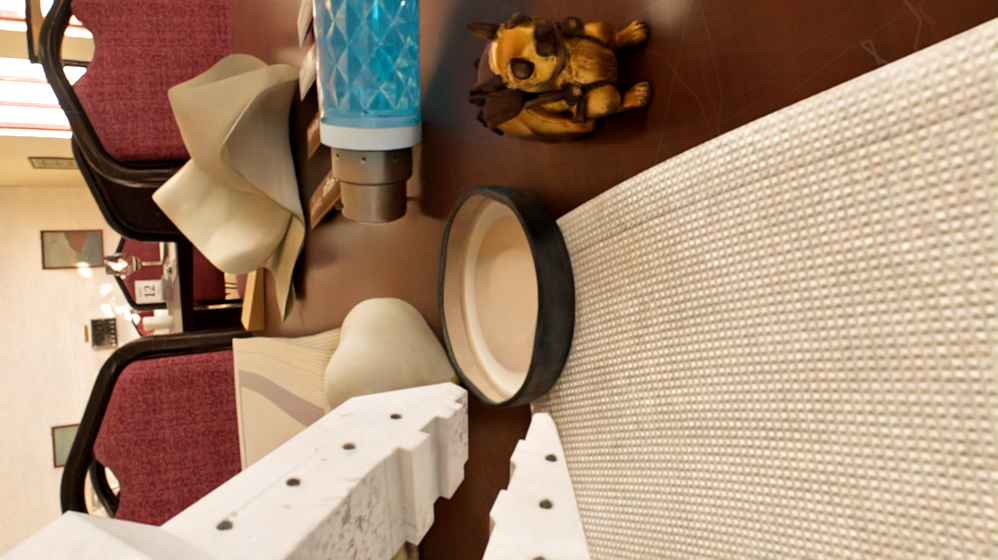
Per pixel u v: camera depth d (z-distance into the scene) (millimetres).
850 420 85
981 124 69
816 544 90
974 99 69
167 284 1958
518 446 92
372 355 172
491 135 168
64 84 812
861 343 83
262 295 502
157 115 824
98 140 818
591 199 132
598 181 130
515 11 154
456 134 186
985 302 70
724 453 104
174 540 67
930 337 75
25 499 8200
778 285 93
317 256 341
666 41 111
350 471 83
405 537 96
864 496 83
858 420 84
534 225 136
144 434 770
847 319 84
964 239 71
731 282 101
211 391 797
